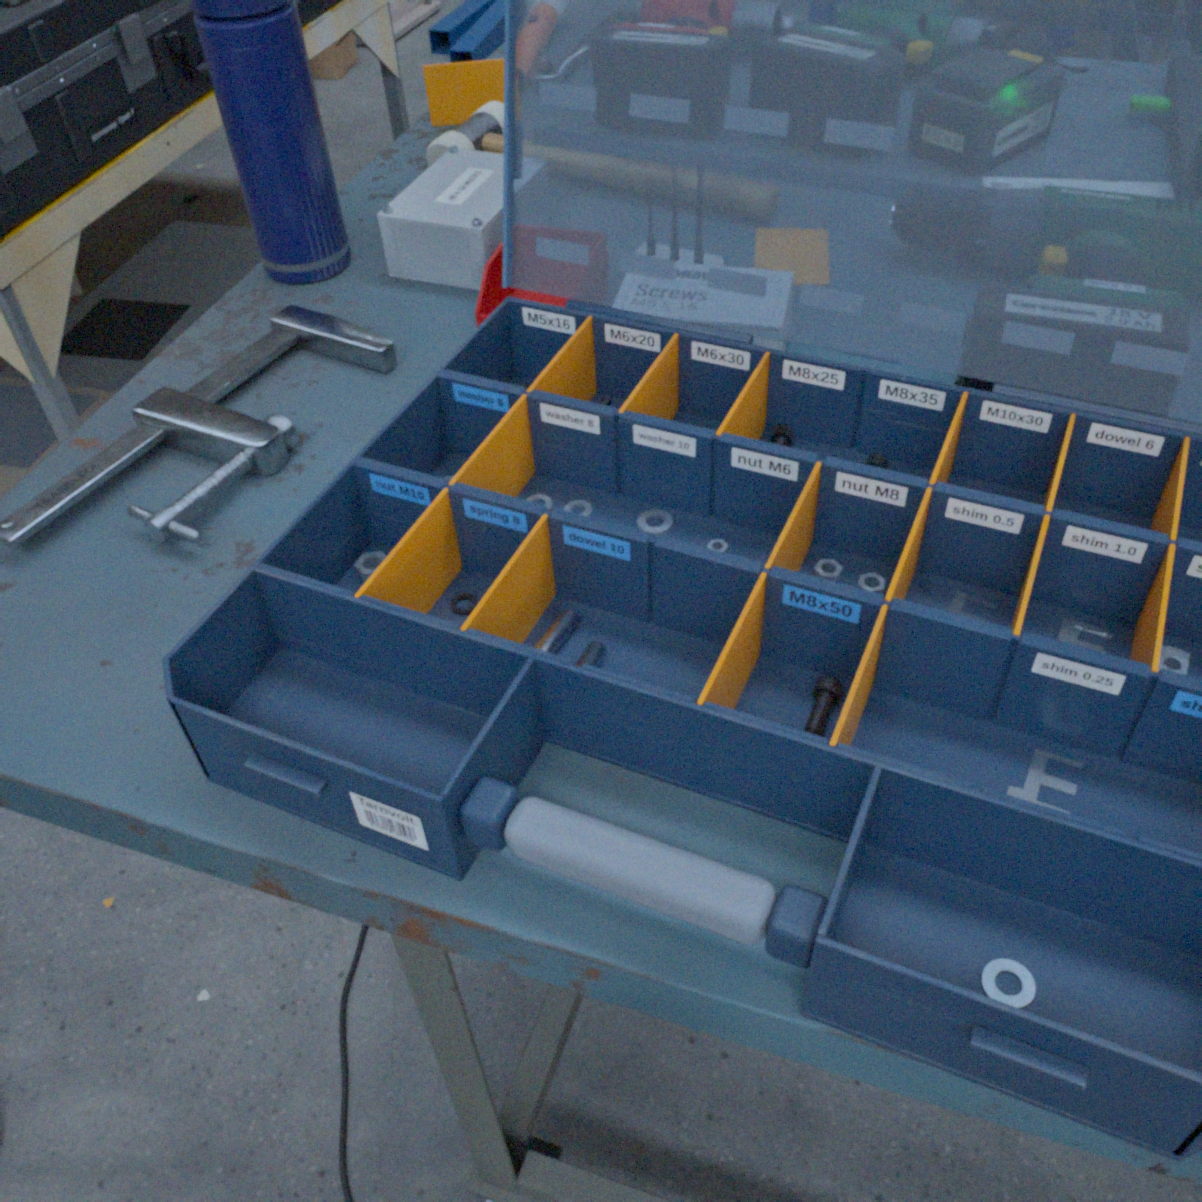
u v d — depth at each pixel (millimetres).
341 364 767
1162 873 410
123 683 568
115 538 648
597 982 467
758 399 651
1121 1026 416
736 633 492
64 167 1500
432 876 480
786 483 590
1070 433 580
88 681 570
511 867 482
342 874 483
